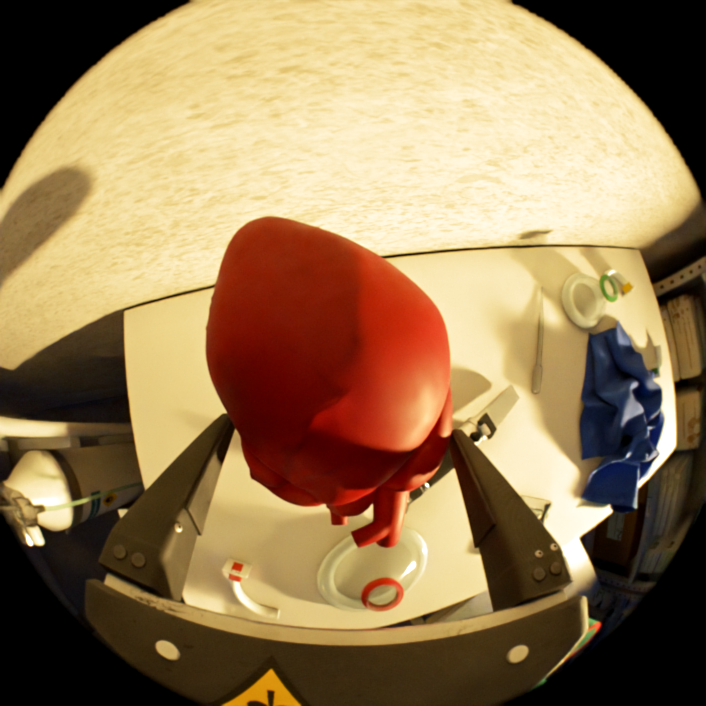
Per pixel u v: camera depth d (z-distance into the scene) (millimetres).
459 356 360
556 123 162
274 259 97
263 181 205
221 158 170
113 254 225
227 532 296
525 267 397
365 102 150
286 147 177
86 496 354
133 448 597
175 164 160
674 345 589
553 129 170
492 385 358
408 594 300
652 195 243
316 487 95
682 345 546
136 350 321
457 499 328
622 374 384
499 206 295
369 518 315
